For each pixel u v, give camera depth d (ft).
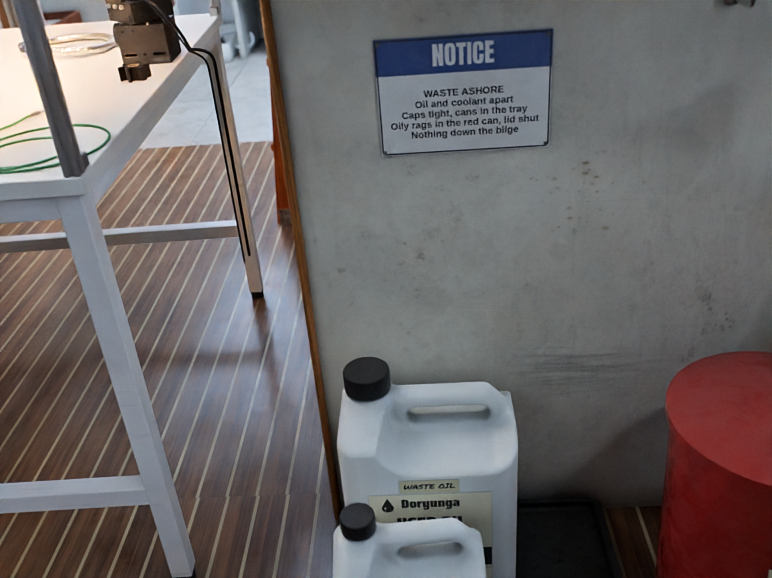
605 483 4.359
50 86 2.800
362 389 3.419
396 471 3.436
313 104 3.302
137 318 6.627
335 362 3.977
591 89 3.246
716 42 3.141
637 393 4.037
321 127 3.352
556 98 3.268
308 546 4.362
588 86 3.240
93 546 4.474
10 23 9.312
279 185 7.845
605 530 4.103
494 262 3.667
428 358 3.953
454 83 3.238
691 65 3.189
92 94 3.993
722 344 3.874
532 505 4.311
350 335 3.892
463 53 3.176
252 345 6.146
